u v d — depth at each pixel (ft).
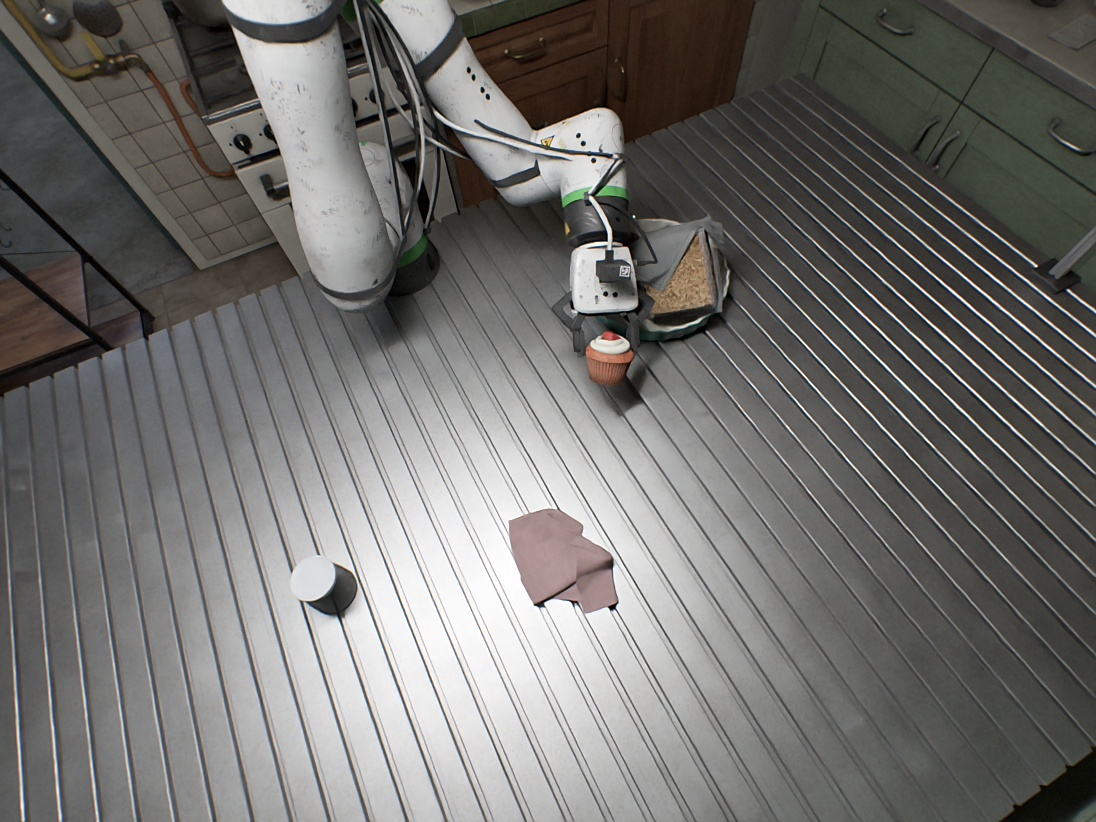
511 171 2.995
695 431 3.180
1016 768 2.355
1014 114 4.776
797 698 2.516
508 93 5.682
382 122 2.567
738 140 4.289
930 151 5.557
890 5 5.310
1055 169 4.679
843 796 2.360
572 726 2.509
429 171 5.791
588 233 2.840
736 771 2.399
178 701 2.639
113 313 7.432
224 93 4.616
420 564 2.925
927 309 3.469
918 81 5.376
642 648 2.645
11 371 5.674
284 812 2.412
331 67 2.020
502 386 3.363
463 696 2.588
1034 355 3.279
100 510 3.116
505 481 3.076
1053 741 2.393
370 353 3.525
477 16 4.930
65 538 3.049
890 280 3.589
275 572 2.903
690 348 3.440
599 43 5.710
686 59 6.339
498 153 2.906
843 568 2.770
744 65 6.868
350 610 2.794
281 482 3.140
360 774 2.466
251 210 7.370
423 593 2.815
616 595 2.741
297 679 2.658
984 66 4.825
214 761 2.515
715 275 3.639
